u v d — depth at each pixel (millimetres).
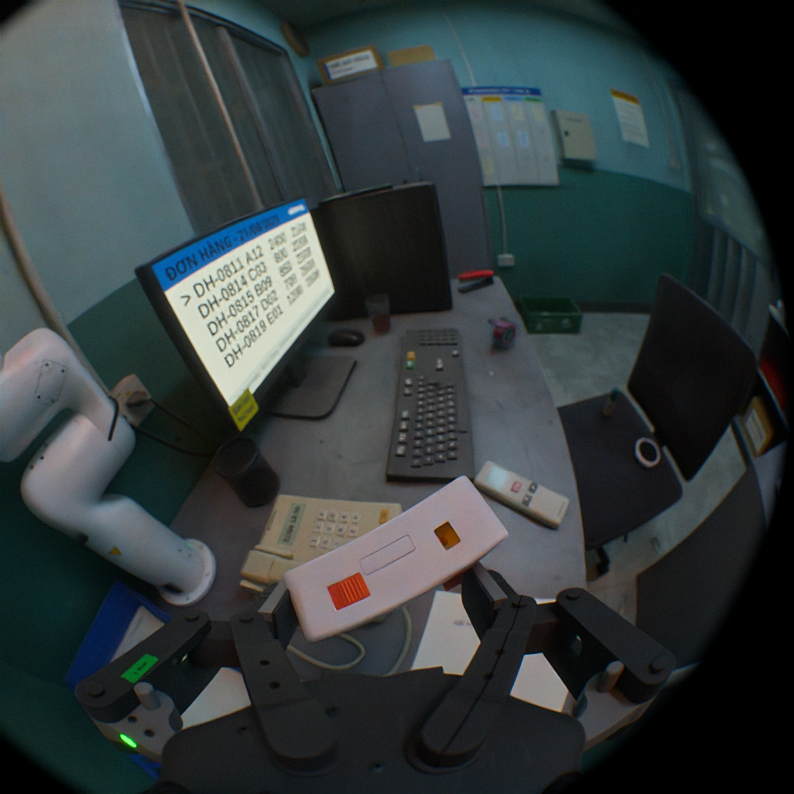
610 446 538
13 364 185
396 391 605
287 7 703
